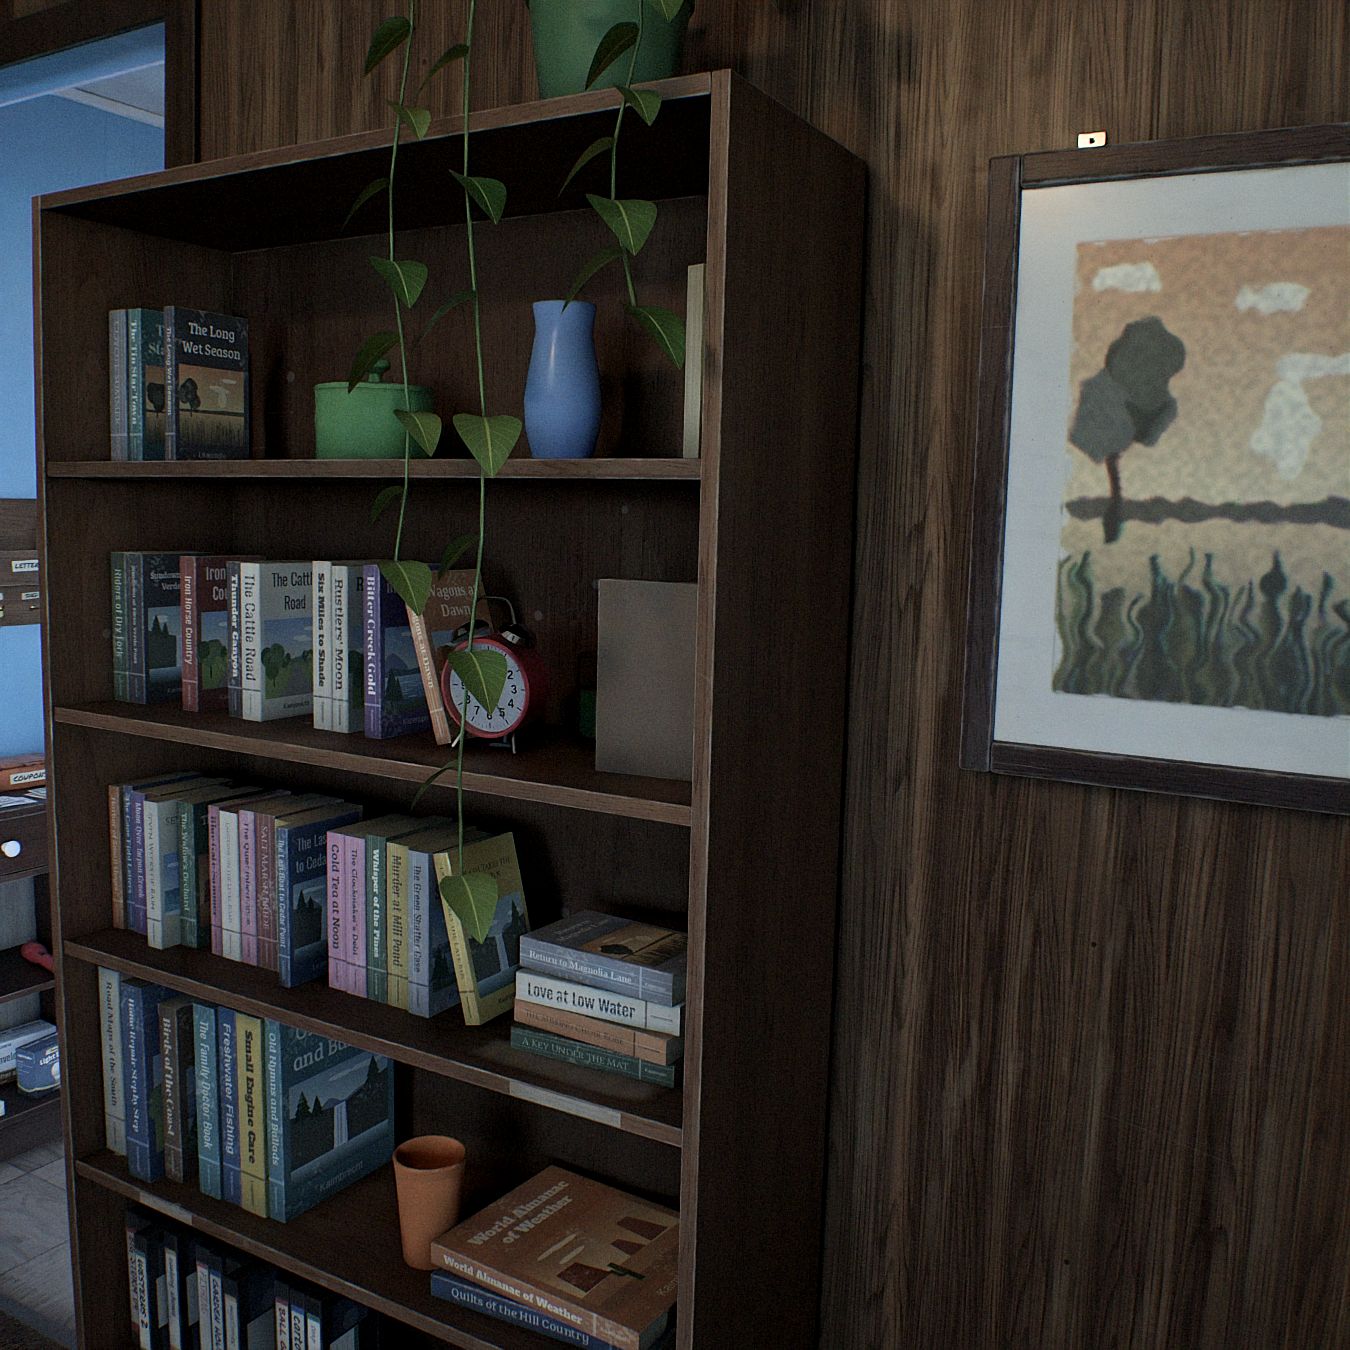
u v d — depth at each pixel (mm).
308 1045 1415
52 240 1397
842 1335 1342
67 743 1471
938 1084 1262
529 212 1368
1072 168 1094
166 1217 1568
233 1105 1421
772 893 1146
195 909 1469
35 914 3049
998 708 1184
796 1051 1226
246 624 1387
